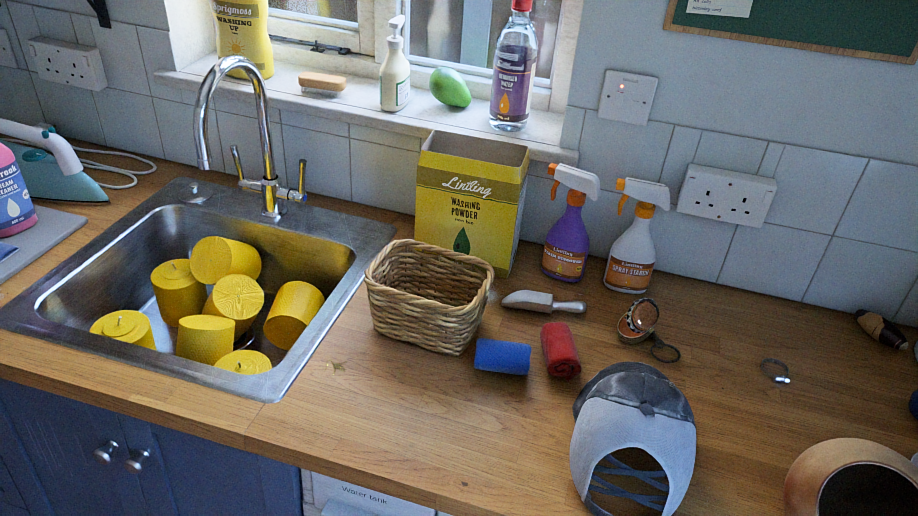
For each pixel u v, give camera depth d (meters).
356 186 1.450
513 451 0.980
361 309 1.203
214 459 1.088
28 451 1.254
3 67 1.555
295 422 0.997
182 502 1.197
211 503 1.169
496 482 0.937
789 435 1.038
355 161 1.415
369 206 1.471
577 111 1.215
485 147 1.257
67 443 1.197
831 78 1.072
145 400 1.013
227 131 1.470
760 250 1.261
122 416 1.080
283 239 1.394
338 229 1.391
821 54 1.057
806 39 1.041
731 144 1.168
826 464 0.835
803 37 1.041
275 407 1.017
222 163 1.524
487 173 1.181
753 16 1.044
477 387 1.073
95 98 1.527
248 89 1.377
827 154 1.132
